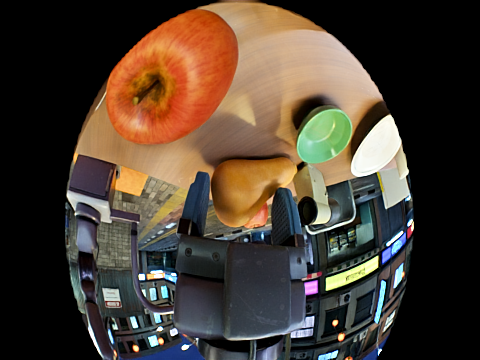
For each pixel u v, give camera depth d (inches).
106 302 31.52
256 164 4.58
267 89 2.31
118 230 62.34
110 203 6.66
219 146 4.43
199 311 2.04
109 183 5.37
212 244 2.69
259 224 9.19
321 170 6.50
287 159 5.04
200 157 4.78
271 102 2.74
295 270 2.78
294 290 2.54
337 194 19.35
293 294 2.50
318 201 5.51
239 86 2.23
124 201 51.24
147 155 3.48
